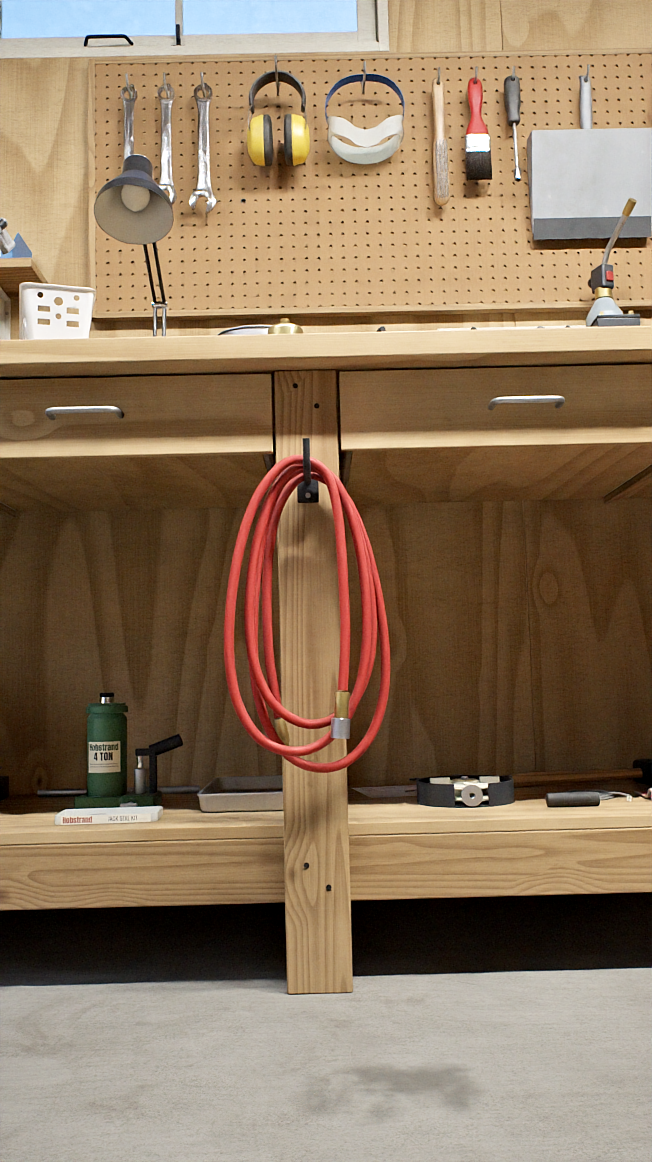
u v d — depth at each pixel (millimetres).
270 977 1445
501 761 1996
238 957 1556
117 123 2099
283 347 1399
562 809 1507
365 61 2028
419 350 1400
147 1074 1091
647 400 1447
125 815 1481
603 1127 934
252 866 1413
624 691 2012
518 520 2045
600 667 2016
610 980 1388
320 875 1375
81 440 1434
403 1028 1216
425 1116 967
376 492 1823
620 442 1440
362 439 1437
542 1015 1250
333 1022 1244
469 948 1574
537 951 1546
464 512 2046
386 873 1414
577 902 1879
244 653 2014
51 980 1458
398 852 1417
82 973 1490
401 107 2108
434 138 2102
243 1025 1242
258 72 2113
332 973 1362
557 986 1367
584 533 2044
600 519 2047
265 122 2002
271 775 1990
